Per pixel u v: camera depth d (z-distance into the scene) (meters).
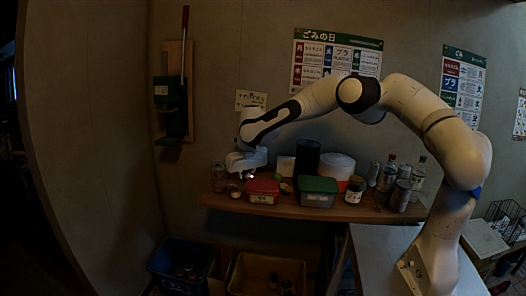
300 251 1.237
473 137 0.298
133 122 0.969
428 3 0.751
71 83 0.573
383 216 0.721
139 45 0.928
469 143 0.288
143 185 1.080
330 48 0.895
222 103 1.032
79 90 0.616
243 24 0.913
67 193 0.577
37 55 0.405
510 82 0.745
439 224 0.378
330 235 0.980
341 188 0.865
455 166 0.301
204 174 1.159
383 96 0.493
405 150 0.977
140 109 1.016
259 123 0.724
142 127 1.048
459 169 0.292
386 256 0.504
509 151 0.857
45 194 0.487
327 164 0.865
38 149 0.454
